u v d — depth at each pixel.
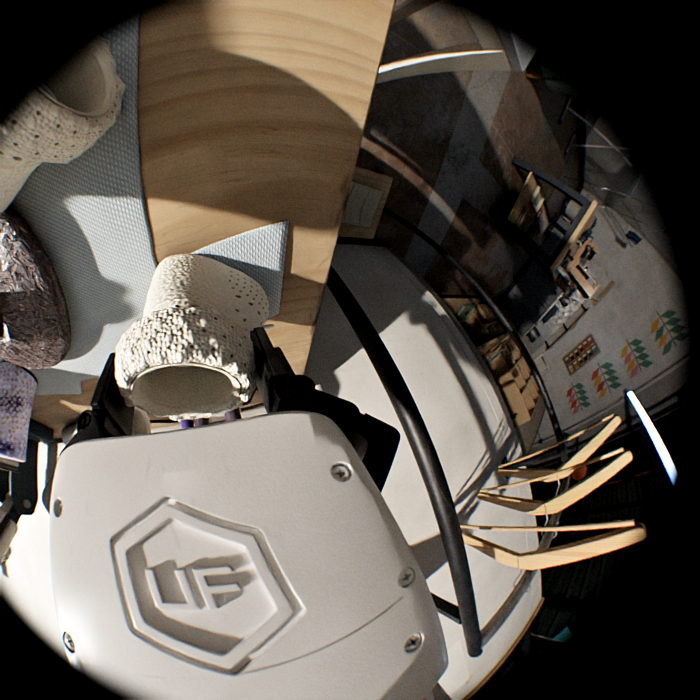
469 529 0.269
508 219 0.707
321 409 0.081
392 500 0.338
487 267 1.542
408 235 1.040
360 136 0.069
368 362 0.526
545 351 1.825
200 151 0.057
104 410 0.053
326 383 0.478
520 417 1.344
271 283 0.165
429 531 0.286
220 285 0.112
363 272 0.769
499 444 0.420
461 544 0.099
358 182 0.579
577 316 0.977
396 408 0.199
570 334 1.190
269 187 0.095
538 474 0.184
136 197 0.059
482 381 0.556
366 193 0.619
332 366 0.505
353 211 0.694
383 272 0.801
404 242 1.088
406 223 0.635
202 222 0.100
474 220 0.941
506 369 1.570
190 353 0.062
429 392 0.500
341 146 0.076
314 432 0.051
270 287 0.168
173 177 0.063
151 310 0.078
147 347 0.055
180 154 0.052
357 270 0.770
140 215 0.071
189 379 0.113
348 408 0.082
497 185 0.595
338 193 0.111
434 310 0.719
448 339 0.637
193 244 0.111
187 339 0.062
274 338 0.237
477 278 1.690
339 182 0.103
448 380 0.533
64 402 0.150
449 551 0.101
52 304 0.053
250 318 0.128
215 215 0.100
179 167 0.060
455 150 0.446
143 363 0.055
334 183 0.103
